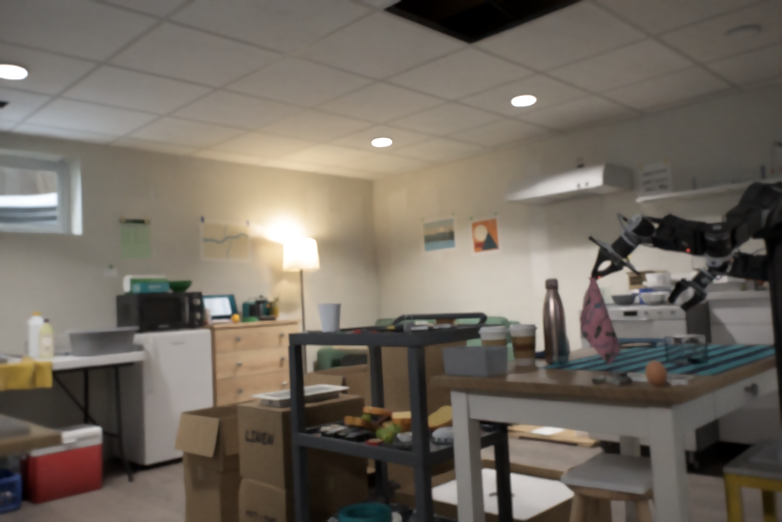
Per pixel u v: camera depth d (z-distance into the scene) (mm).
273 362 4894
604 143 4705
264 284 5392
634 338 3554
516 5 3361
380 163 5630
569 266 4892
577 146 4854
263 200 5453
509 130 4727
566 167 4916
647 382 1512
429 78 3514
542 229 5056
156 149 4734
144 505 3316
